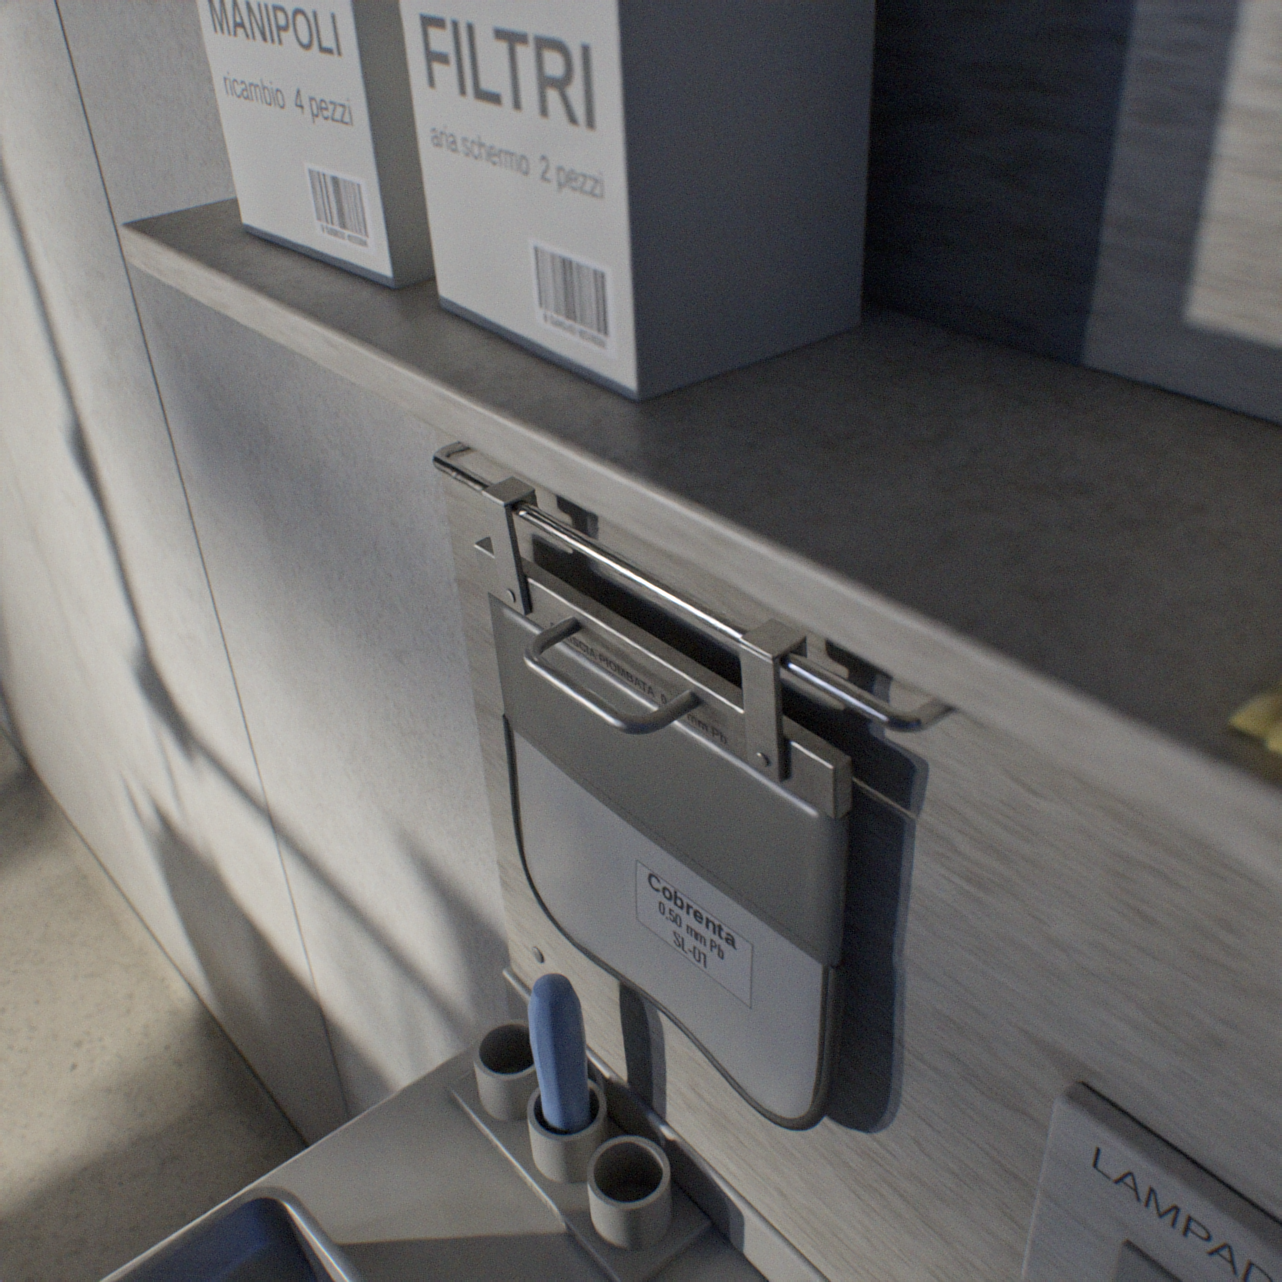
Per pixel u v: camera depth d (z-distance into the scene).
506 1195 0.833
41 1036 2.148
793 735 0.509
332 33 0.424
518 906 0.863
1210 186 0.325
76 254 1.113
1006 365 0.374
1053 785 0.445
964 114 0.371
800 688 0.534
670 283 0.354
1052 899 0.467
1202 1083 0.444
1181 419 0.339
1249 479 0.310
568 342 0.383
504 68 0.359
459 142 0.392
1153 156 0.333
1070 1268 0.519
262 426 0.932
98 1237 1.842
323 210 0.475
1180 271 0.339
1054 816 0.450
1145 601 0.269
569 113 0.342
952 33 0.364
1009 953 0.496
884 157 0.398
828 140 0.366
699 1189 0.801
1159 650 0.254
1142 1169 0.464
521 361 0.398
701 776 0.580
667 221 0.345
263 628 1.111
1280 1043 0.412
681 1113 0.788
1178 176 0.330
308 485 0.907
